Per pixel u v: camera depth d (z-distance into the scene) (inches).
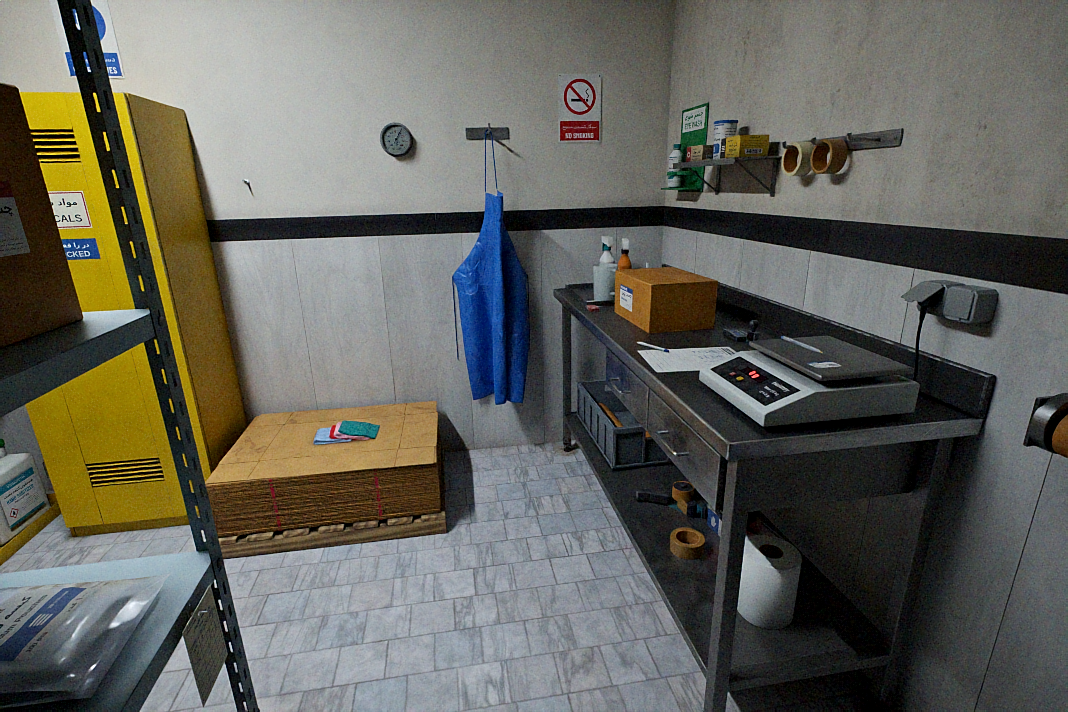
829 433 44.84
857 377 45.37
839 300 63.42
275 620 73.93
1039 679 44.09
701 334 74.55
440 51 96.15
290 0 90.33
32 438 104.48
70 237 78.77
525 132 102.48
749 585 59.48
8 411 21.14
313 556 86.67
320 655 68.20
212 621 35.55
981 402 46.36
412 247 105.36
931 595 53.79
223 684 64.50
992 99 44.51
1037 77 41.09
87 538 92.59
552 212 107.70
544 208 107.28
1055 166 40.33
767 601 58.51
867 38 56.69
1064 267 40.15
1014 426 44.62
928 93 50.20
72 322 29.52
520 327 108.42
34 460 97.70
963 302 45.82
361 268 104.98
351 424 99.33
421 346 111.54
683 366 61.76
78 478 89.35
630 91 103.34
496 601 76.37
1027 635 44.79
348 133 97.67
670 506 82.32
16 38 85.98
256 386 108.50
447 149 101.15
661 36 101.32
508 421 119.80
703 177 93.42
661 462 94.12
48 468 88.08
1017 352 43.95
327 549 88.28
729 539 47.87
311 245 102.26
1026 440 37.24
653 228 112.05
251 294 103.14
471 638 70.22
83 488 89.98
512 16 96.34
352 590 79.12
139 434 88.82
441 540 89.84
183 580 35.39
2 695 27.52
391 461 88.69
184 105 92.33
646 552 72.34
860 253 59.67
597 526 92.53
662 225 112.24
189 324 88.60
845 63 59.93
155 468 91.28
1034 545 43.72
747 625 60.09
